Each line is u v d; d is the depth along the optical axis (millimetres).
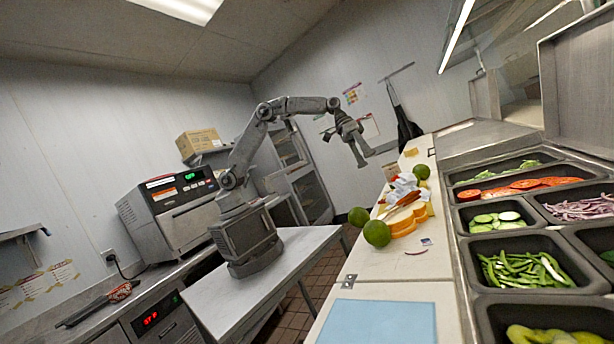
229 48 2452
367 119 2775
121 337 1026
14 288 1252
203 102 2718
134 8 1552
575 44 600
